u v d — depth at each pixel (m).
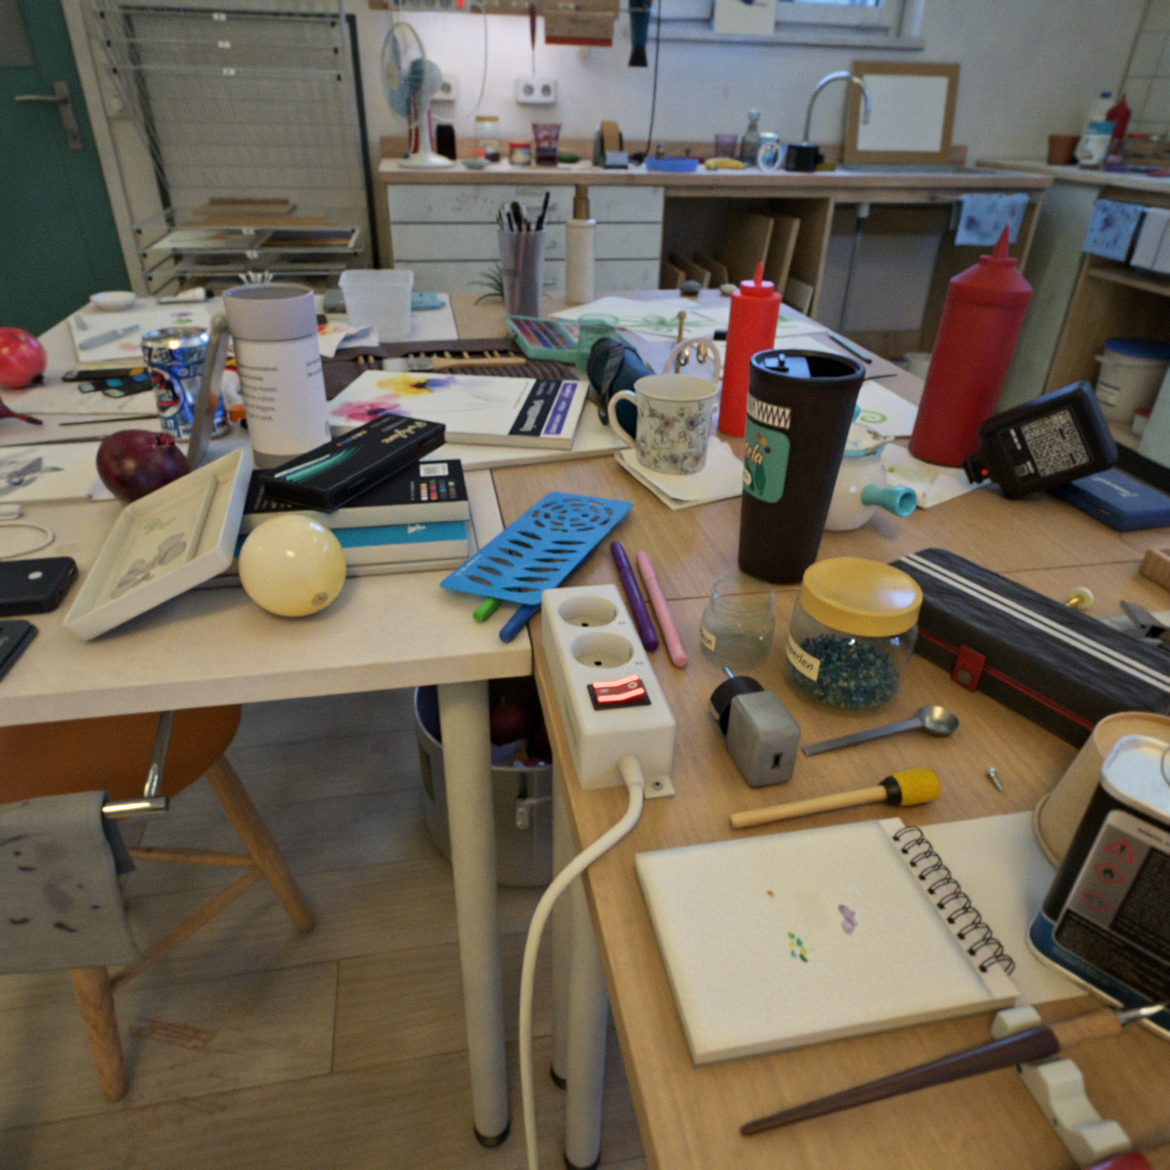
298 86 2.824
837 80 2.910
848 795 0.458
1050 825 0.443
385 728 1.634
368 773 1.525
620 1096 1.041
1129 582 0.697
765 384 0.601
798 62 3.077
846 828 0.439
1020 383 3.269
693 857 0.419
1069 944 0.370
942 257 3.511
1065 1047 0.333
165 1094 1.031
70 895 0.576
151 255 2.994
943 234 3.477
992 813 0.465
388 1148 0.984
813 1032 0.343
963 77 3.213
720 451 0.913
